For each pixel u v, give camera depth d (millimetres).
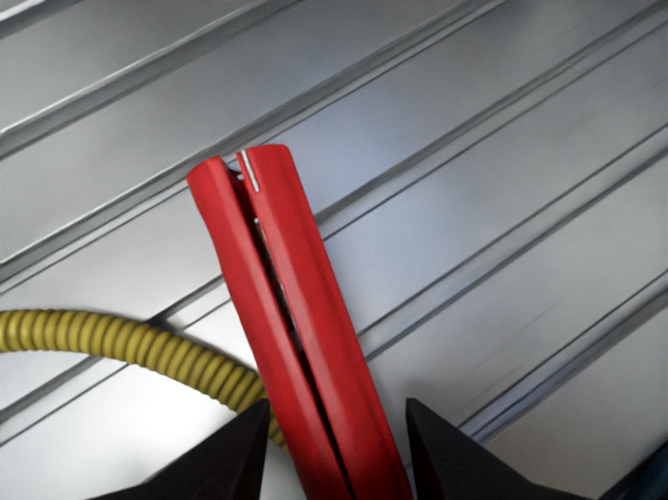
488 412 187
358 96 201
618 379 181
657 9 228
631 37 229
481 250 190
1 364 170
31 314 162
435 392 176
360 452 109
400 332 192
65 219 182
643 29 230
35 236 180
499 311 184
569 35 213
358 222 189
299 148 194
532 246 191
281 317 111
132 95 195
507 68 208
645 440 177
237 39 203
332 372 110
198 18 204
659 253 193
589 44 213
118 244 181
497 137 200
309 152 194
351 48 205
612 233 194
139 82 207
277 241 113
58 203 184
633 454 175
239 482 90
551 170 198
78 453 165
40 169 186
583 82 208
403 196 192
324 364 110
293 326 129
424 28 212
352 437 109
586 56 225
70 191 185
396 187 206
